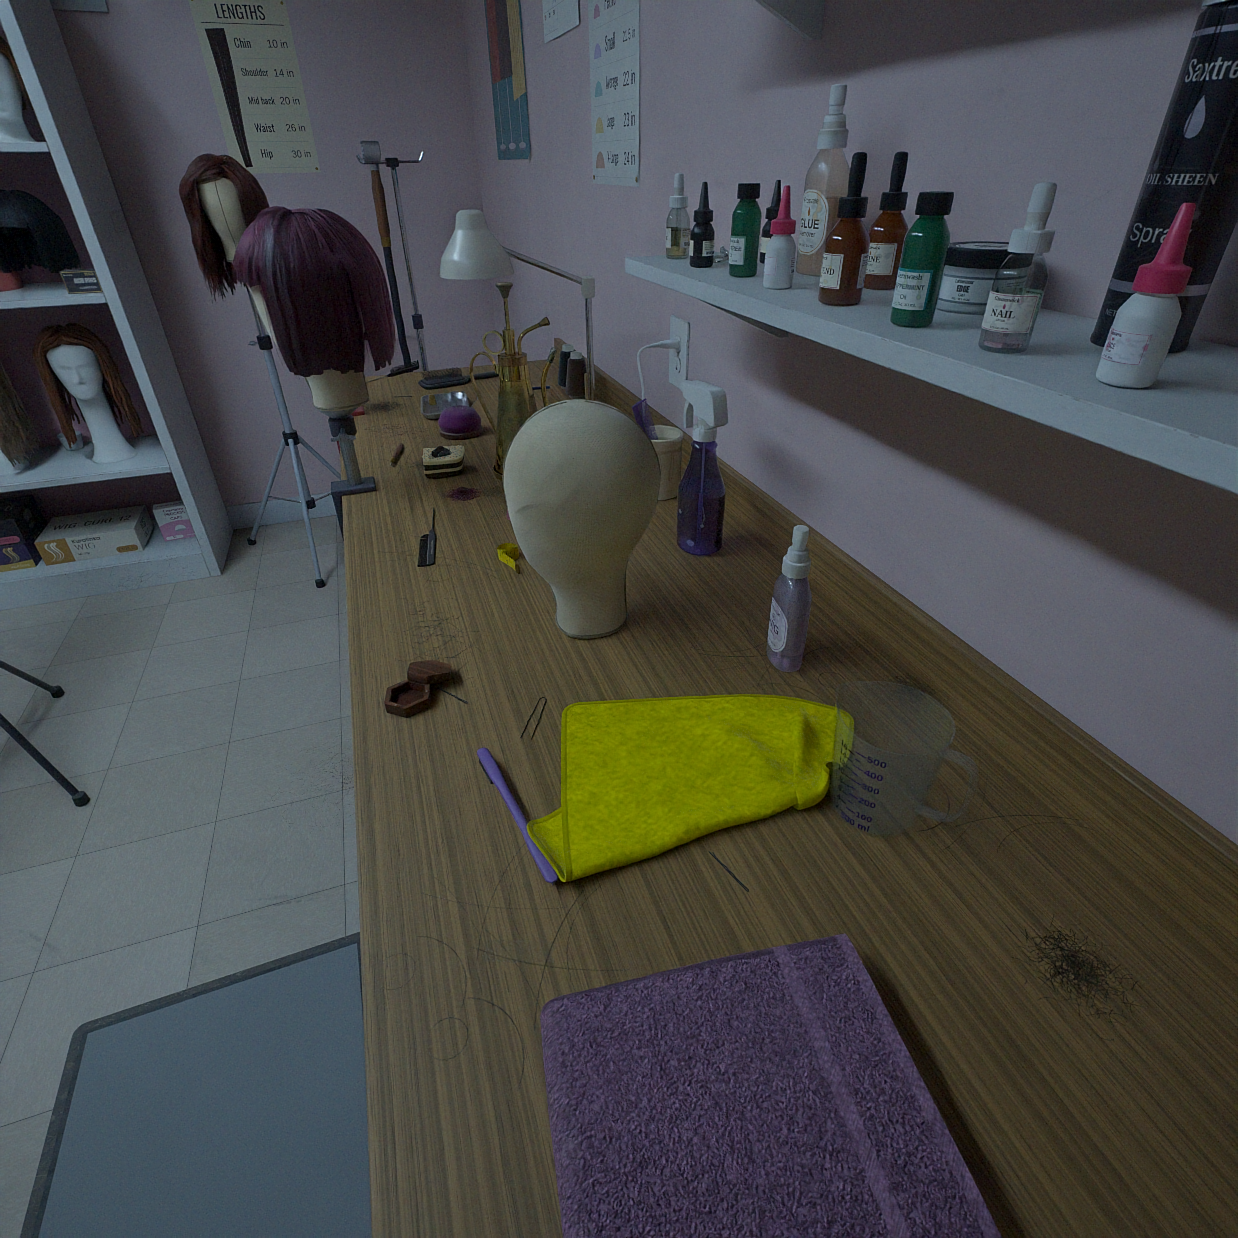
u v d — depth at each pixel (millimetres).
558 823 646
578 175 1712
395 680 834
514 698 803
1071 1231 400
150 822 1783
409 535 1159
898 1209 383
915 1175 396
